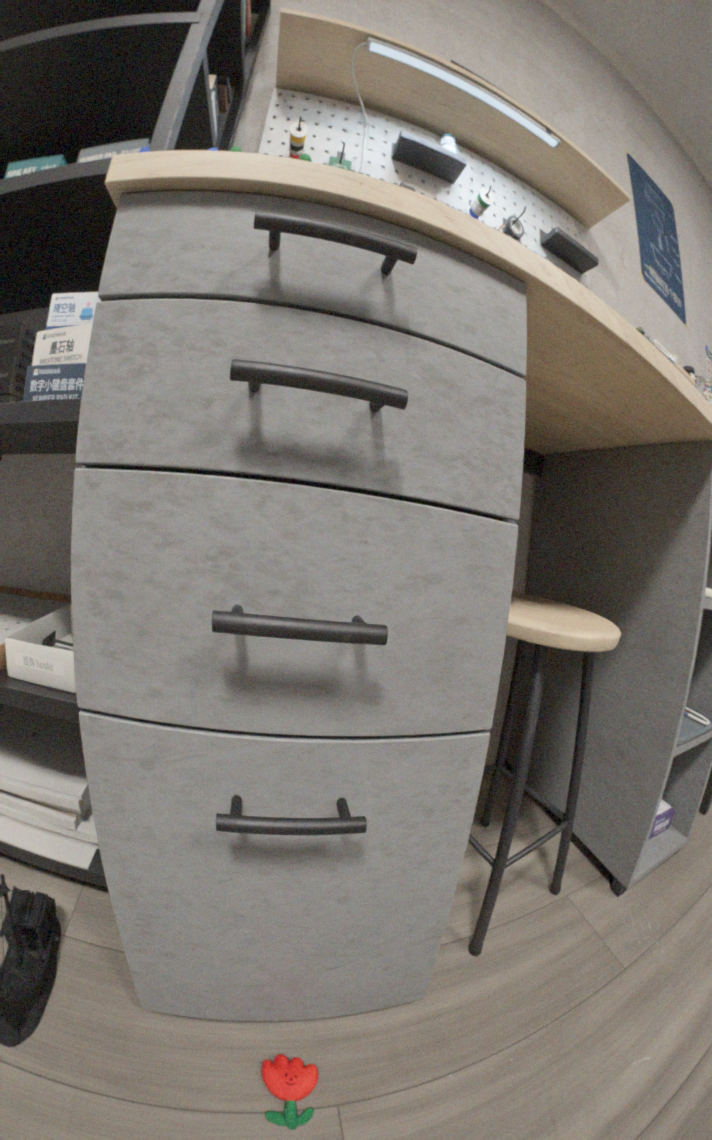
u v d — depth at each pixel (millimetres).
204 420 255
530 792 681
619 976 392
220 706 285
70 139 434
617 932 474
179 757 282
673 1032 273
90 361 225
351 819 292
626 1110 211
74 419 369
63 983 299
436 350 288
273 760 300
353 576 296
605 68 868
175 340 241
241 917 314
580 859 672
